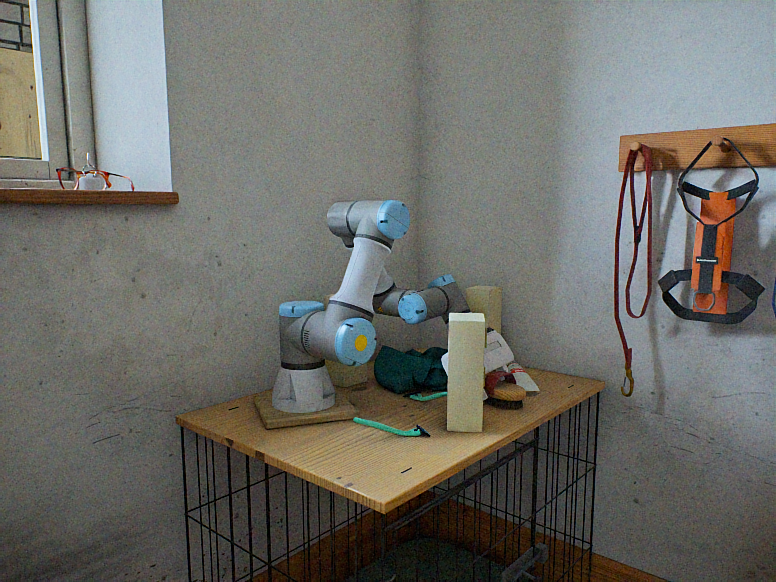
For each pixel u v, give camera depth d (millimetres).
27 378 1018
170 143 1171
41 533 1058
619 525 1474
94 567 1135
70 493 1089
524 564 1222
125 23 1229
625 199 1380
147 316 1169
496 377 1253
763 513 1265
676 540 1389
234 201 1293
